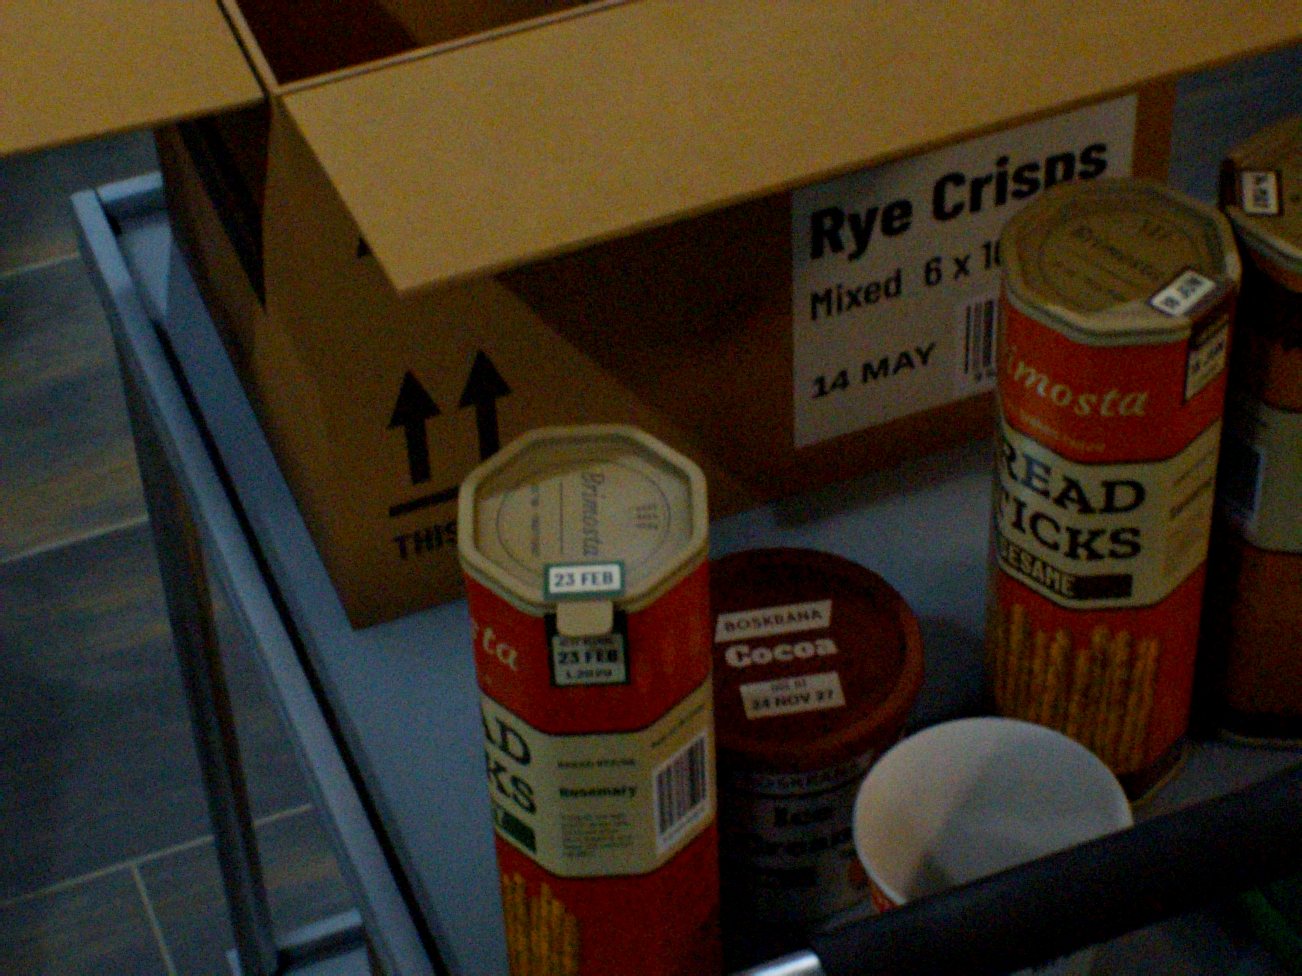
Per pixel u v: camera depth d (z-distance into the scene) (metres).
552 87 1.105
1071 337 1.060
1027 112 1.067
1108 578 1.134
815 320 1.283
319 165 1.083
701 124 1.078
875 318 1.295
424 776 1.246
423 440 1.247
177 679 2.292
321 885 2.159
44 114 1.113
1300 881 1.155
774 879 1.169
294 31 1.426
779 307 1.271
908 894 1.143
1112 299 1.070
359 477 1.247
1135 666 1.165
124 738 2.255
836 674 1.139
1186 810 0.950
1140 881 0.933
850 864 1.174
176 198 1.426
